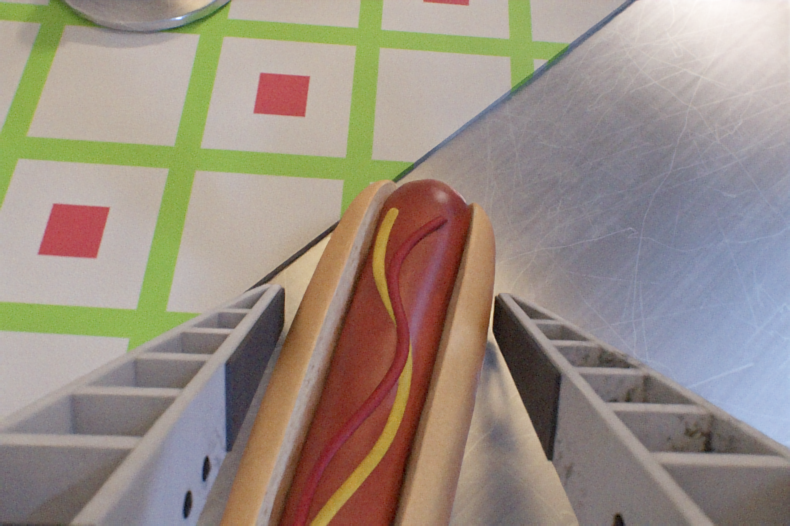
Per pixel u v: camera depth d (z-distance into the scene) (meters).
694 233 0.197
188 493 0.086
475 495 0.161
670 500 0.067
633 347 0.180
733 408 0.174
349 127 0.202
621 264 0.191
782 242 0.197
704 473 0.076
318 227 0.187
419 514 0.130
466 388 0.145
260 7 0.222
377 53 0.216
